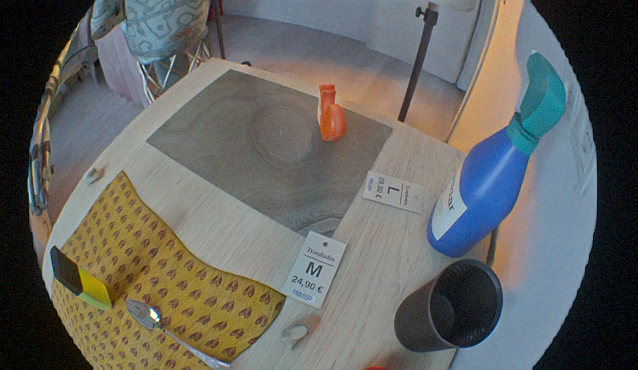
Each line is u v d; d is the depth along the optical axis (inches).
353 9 77.44
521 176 7.54
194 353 8.97
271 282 11.39
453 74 71.68
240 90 18.45
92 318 8.87
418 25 66.39
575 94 5.29
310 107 17.53
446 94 70.91
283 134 16.09
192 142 15.60
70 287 6.53
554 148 8.71
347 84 69.59
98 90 71.99
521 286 7.95
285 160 15.01
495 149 8.10
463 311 9.59
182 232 12.43
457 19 57.15
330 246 12.32
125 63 50.23
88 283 8.24
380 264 11.99
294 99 17.95
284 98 17.98
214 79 19.39
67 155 54.37
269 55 77.33
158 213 12.91
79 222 12.03
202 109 17.29
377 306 10.90
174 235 12.27
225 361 9.19
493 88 26.02
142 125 16.58
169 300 10.46
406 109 36.42
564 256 5.40
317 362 9.48
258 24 92.16
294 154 15.27
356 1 74.41
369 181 14.39
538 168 10.35
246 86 18.72
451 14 57.10
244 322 10.27
